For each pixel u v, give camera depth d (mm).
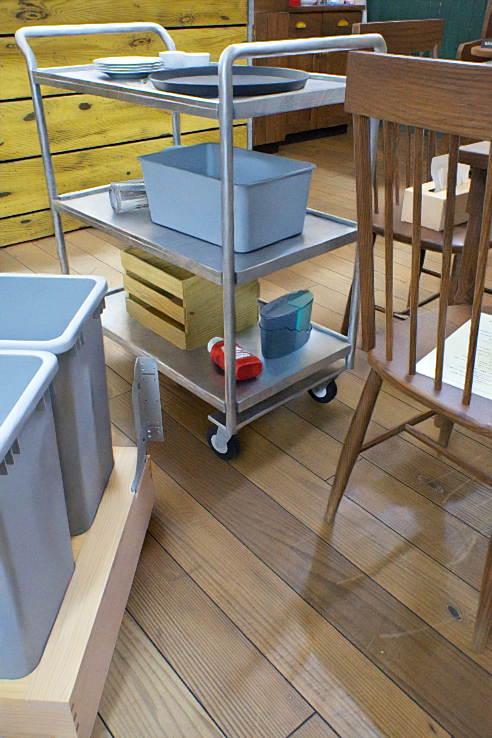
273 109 1162
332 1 4668
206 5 3035
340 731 1005
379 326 2210
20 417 757
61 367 951
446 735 1000
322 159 4374
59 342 914
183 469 1555
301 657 1117
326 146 4734
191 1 2977
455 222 1753
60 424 999
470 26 4499
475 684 1073
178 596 1230
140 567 1292
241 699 1051
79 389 1031
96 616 993
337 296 2426
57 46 2676
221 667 1101
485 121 744
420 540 1353
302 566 1293
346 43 1221
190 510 1433
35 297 1146
